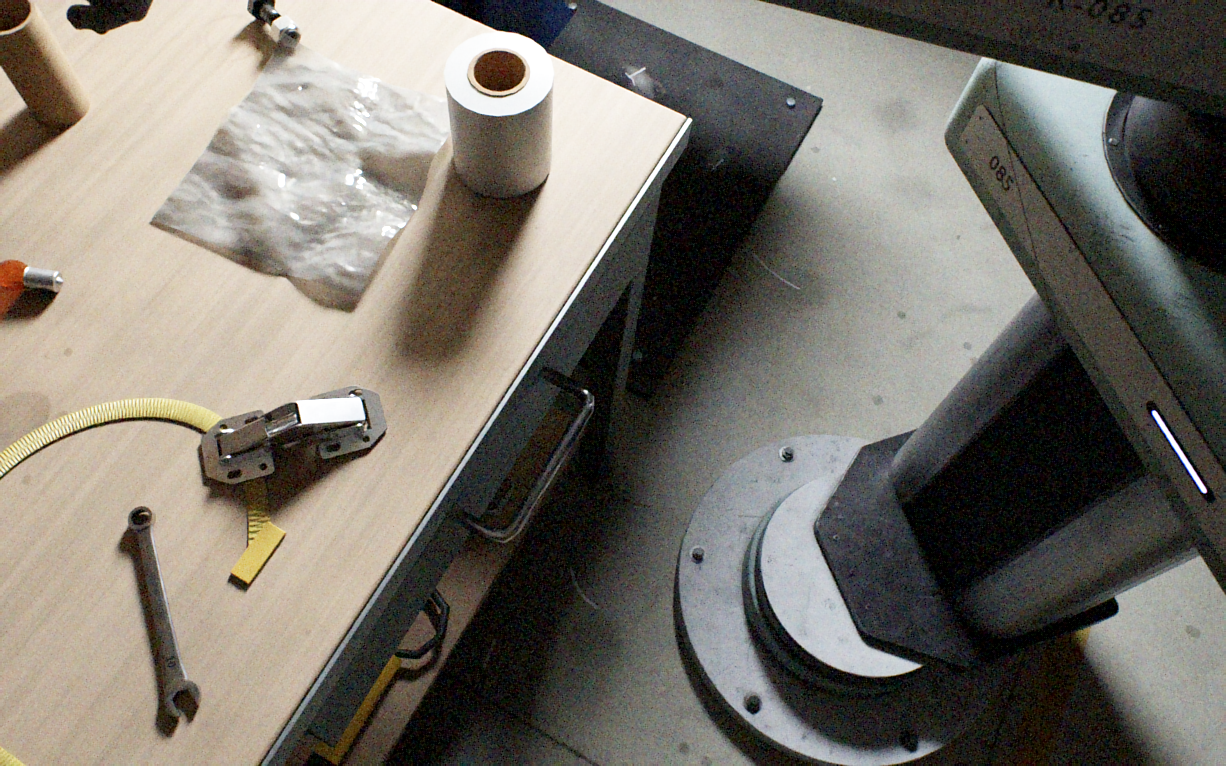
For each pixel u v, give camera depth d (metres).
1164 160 0.513
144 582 0.641
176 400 0.698
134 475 0.674
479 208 0.782
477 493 0.763
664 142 0.818
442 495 0.677
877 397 1.614
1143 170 0.529
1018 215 0.590
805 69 1.929
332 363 0.717
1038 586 1.112
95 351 0.715
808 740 1.328
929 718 1.346
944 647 1.280
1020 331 1.014
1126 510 0.927
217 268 0.749
